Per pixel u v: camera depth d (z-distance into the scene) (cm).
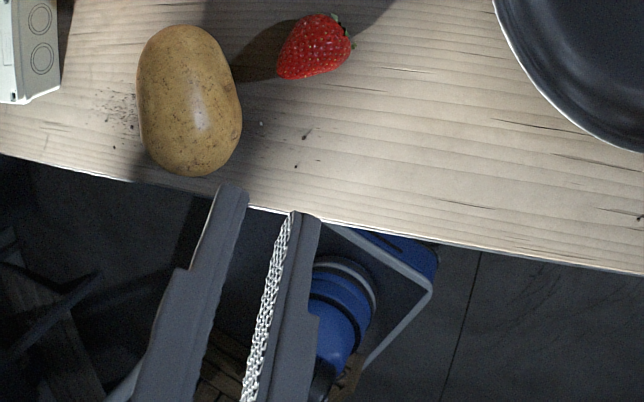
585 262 29.2
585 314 124.9
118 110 35.5
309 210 34.0
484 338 139.3
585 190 27.1
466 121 27.8
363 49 27.8
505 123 27.1
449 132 28.5
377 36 27.2
